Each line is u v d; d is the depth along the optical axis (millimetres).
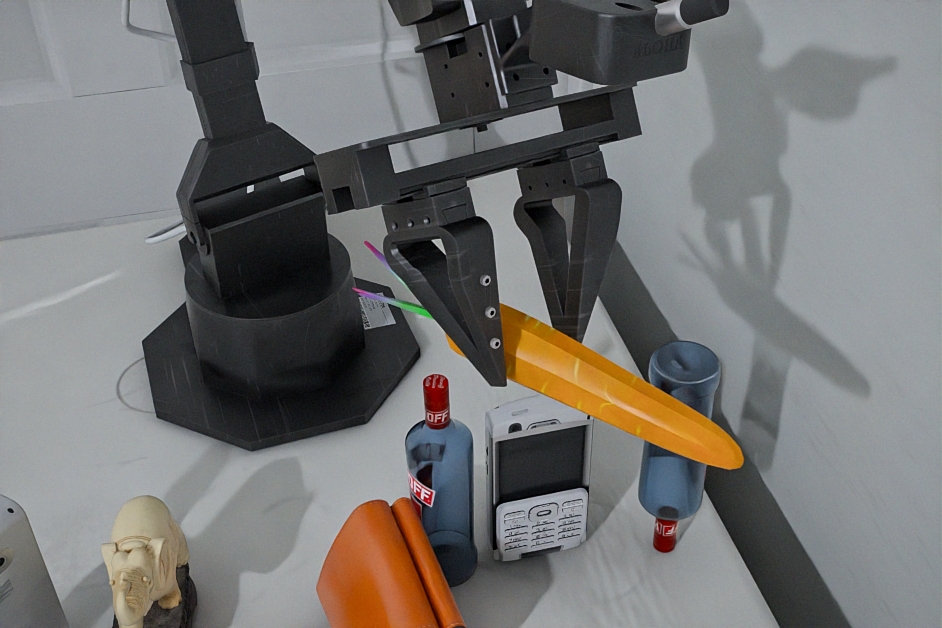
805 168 762
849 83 690
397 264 497
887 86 651
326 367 863
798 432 837
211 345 850
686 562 748
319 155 465
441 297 495
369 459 828
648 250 1092
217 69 792
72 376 907
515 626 711
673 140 985
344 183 455
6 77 1115
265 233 833
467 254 464
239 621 719
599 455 826
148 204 1218
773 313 846
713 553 753
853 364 741
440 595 636
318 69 1170
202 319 842
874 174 680
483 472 816
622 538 765
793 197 786
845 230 724
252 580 744
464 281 467
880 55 653
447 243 463
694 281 990
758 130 822
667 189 1018
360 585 658
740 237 882
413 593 632
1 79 1116
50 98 1127
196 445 843
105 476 820
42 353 930
